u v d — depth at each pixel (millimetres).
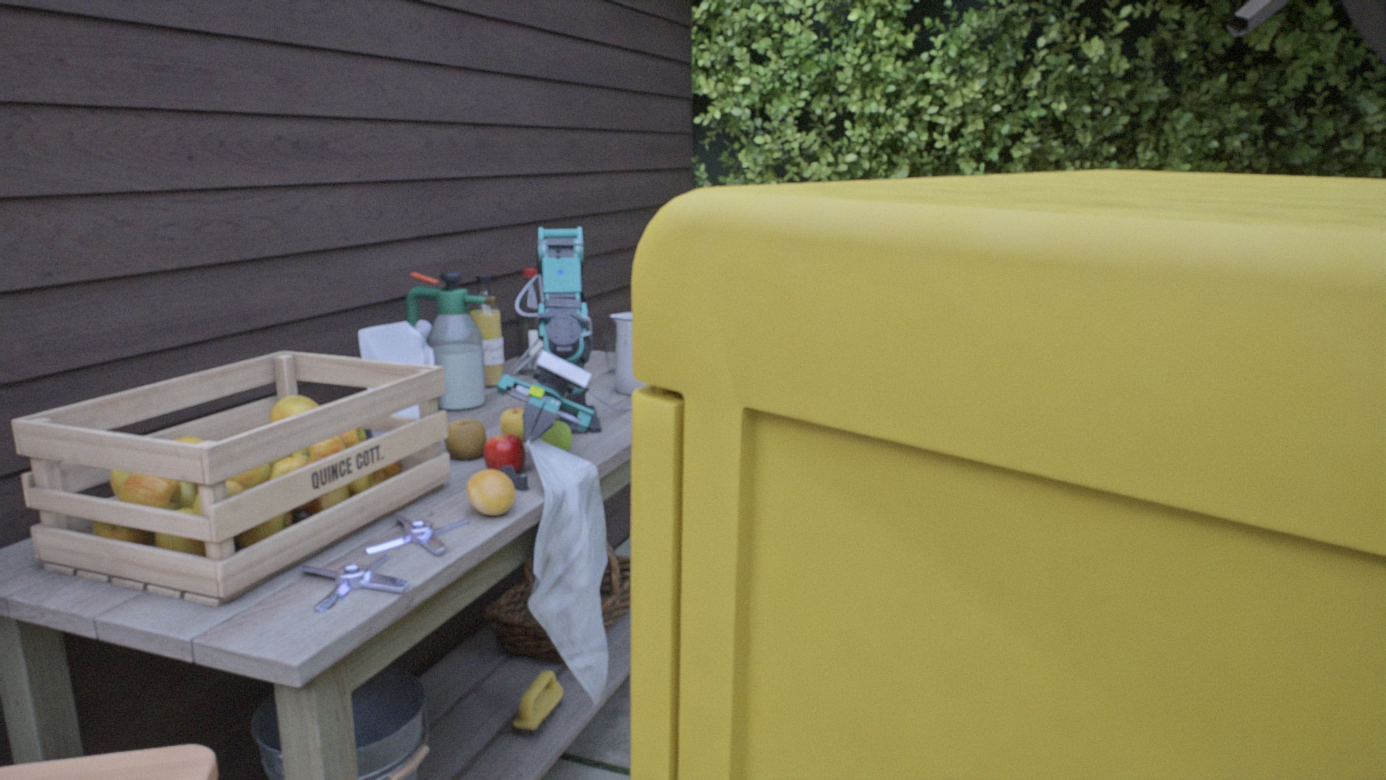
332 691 1128
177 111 1556
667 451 656
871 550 583
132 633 1111
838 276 544
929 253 506
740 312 593
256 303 1740
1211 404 432
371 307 2041
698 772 696
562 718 1947
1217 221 433
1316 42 5283
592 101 2882
